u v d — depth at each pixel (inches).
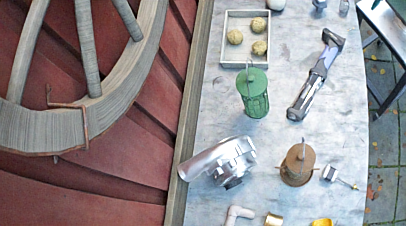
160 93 31.89
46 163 16.80
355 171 34.16
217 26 45.68
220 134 40.03
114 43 22.77
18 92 11.21
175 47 35.33
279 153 37.40
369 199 60.51
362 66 38.26
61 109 15.10
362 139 35.20
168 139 36.47
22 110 11.08
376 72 69.86
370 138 65.18
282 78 40.55
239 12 44.11
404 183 58.78
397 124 64.10
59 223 16.62
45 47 16.31
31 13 11.70
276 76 40.84
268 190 36.21
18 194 13.35
